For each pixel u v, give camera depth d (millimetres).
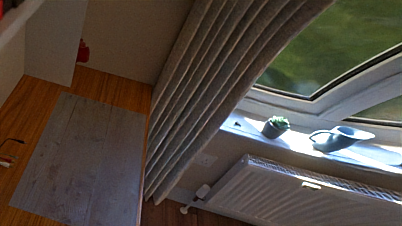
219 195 1423
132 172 851
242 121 1274
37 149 856
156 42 1052
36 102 1003
